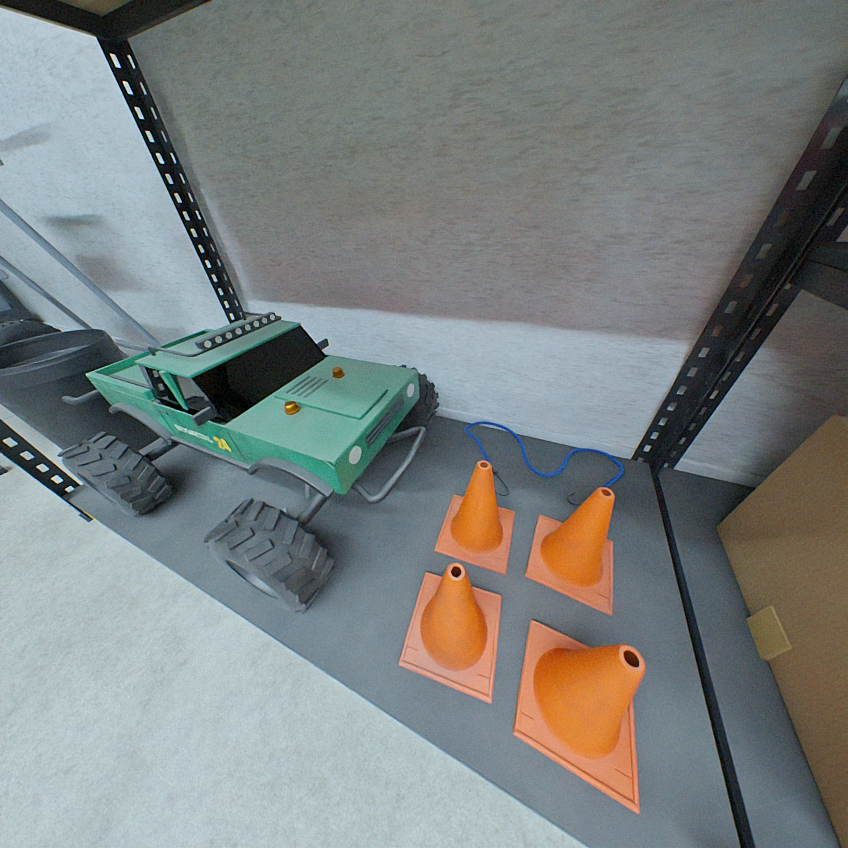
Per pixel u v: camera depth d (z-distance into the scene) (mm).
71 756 380
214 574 492
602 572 458
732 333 455
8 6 469
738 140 365
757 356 479
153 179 781
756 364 485
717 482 590
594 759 309
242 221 742
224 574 491
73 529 658
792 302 427
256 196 685
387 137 513
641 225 446
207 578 487
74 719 408
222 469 691
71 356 657
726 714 334
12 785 363
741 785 294
